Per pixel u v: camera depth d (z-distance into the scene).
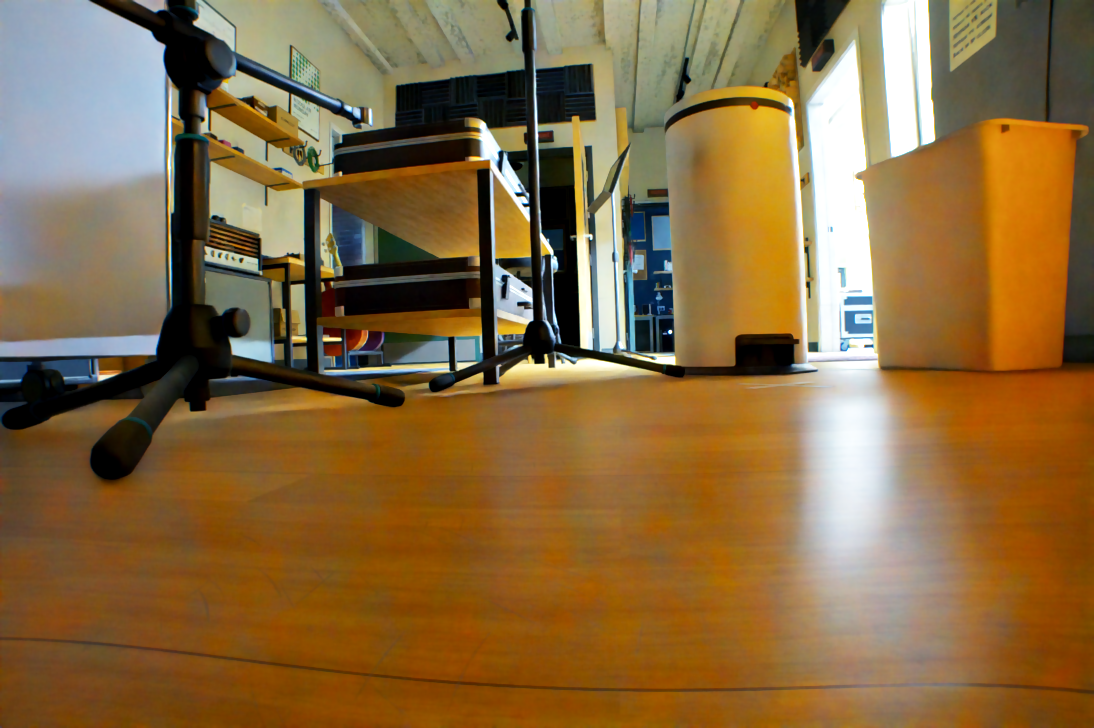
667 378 1.254
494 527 0.213
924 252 1.169
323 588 0.155
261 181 3.599
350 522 0.222
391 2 4.427
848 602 0.132
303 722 0.093
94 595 0.146
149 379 0.550
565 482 0.285
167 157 0.958
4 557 0.178
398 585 0.158
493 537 0.201
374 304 1.349
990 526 0.177
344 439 0.460
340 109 0.774
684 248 1.383
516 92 5.521
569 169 7.139
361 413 0.681
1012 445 0.310
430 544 0.195
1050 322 1.060
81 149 0.803
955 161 1.064
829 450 0.333
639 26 4.962
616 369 1.967
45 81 0.755
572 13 4.844
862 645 0.111
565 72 5.434
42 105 0.751
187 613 0.136
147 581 0.157
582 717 0.095
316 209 1.304
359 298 1.353
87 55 0.812
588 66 5.417
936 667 0.101
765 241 1.278
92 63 0.819
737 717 0.092
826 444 0.354
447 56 5.542
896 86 2.955
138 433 0.325
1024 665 0.099
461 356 5.558
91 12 0.820
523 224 1.811
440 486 0.284
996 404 0.514
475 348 5.538
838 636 0.116
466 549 0.189
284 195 3.948
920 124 2.939
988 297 1.031
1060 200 1.044
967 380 0.846
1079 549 0.153
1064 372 0.948
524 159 5.634
